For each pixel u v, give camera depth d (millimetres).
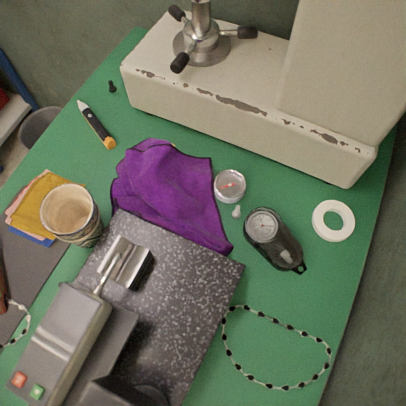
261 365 459
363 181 580
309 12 322
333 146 472
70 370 323
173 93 534
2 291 486
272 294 501
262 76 515
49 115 1385
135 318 381
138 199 545
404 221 459
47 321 333
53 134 632
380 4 278
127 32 872
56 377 310
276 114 484
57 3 871
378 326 399
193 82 510
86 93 675
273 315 488
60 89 1344
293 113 471
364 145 459
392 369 319
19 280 509
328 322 481
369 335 412
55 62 1168
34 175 594
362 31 312
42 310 493
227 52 524
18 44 1159
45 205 446
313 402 435
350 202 563
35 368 313
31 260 523
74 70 1164
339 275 511
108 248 475
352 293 499
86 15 873
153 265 464
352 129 443
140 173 545
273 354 465
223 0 659
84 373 355
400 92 352
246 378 451
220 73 518
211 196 567
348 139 463
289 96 445
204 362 462
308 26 337
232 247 522
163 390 396
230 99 497
